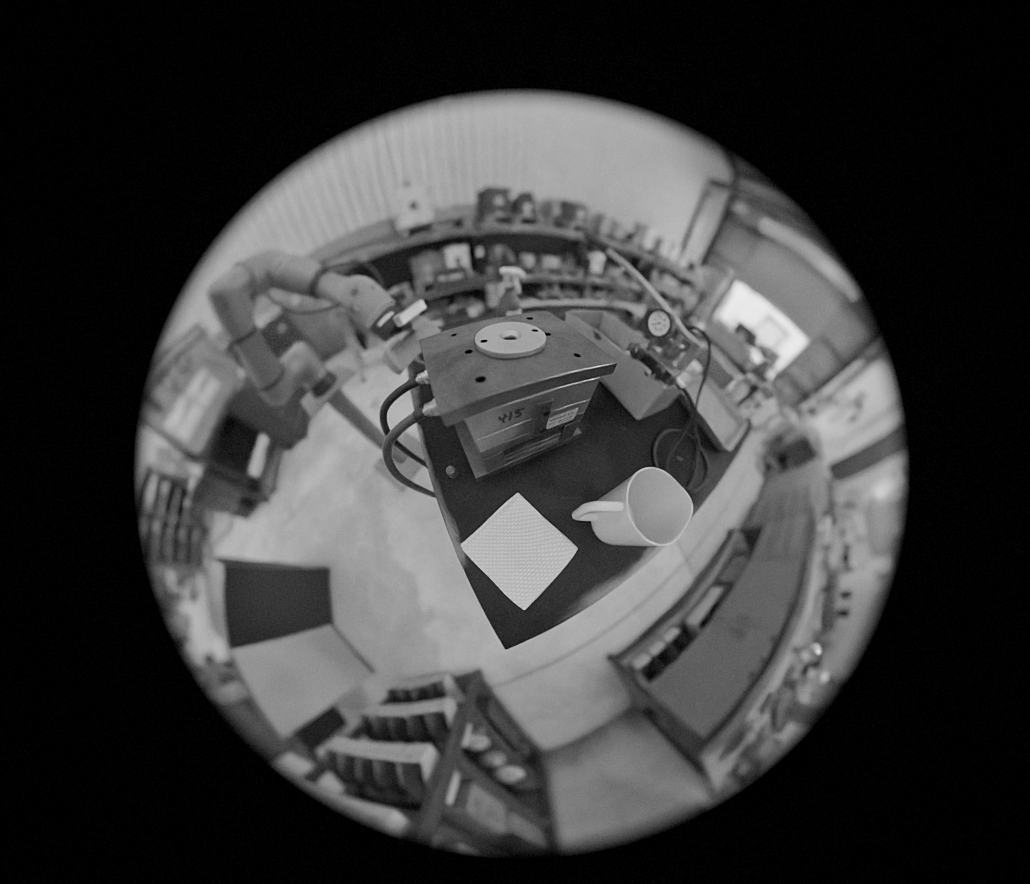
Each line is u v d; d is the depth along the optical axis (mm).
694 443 417
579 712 635
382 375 1768
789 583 283
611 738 426
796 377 1713
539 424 259
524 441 297
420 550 1076
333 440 1395
